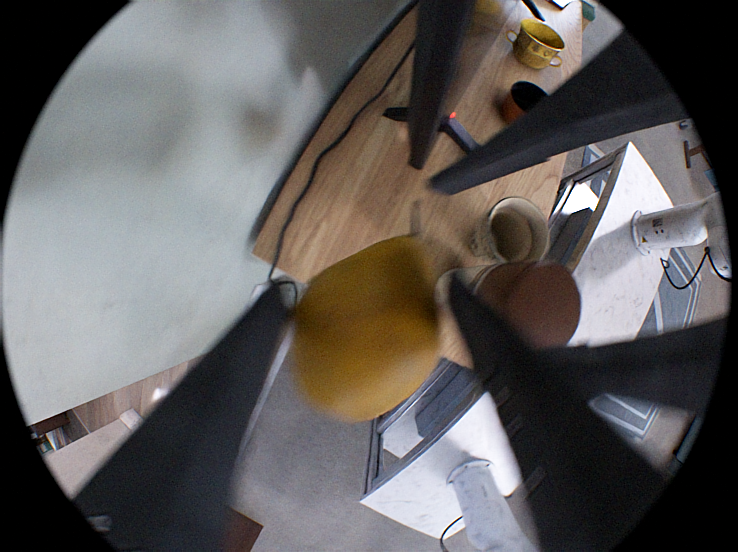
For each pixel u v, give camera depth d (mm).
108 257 154
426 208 348
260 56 191
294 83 269
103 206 130
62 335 118
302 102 312
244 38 157
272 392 968
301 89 290
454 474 460
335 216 359
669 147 728
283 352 955
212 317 380
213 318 384
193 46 121
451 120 290
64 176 84
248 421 56
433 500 475
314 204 362
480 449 464
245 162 282
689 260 739
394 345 77
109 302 170
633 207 413
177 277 262
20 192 53
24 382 72
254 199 345
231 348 58
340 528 966
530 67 320
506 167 74
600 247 429
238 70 181
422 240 350
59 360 115
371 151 353
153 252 209
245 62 181
